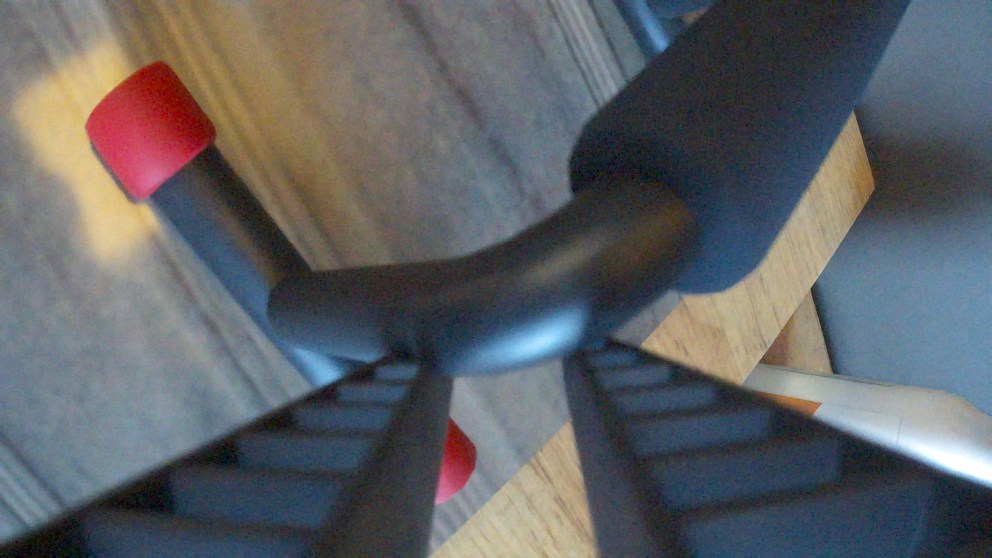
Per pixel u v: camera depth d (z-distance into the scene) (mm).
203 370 162
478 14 205
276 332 147
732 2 98
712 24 94
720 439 63
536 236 85
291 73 172
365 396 86
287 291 139
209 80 159
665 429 63
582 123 232
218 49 160
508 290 83
